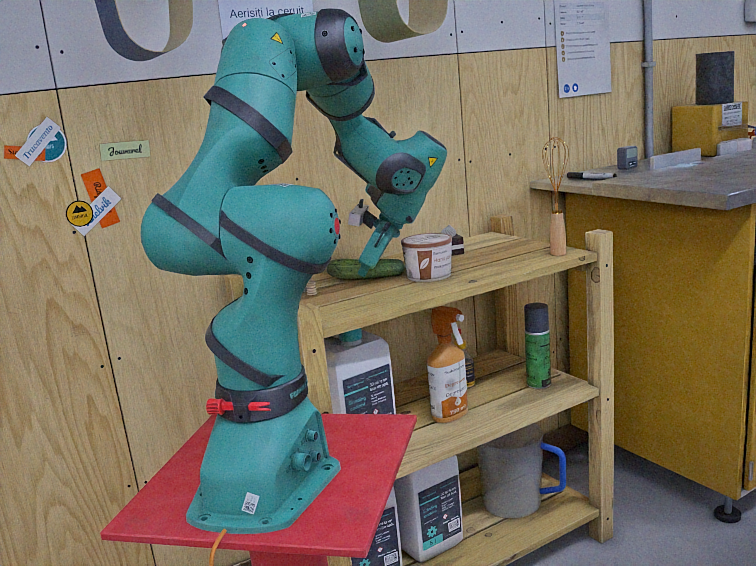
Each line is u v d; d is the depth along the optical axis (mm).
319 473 958
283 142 921
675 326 1819
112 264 1477
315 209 851
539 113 1989
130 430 1560
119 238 1475
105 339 1510
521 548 1683
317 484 932
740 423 1712
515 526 1768
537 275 1540
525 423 1604
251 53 930
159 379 1573
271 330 899
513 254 1672
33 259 1397
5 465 1437
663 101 2242
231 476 872
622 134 2172
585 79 2048
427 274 1510
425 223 1860
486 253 1705
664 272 1812
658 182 1698
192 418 1629
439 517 1653
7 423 1425
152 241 890
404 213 1486
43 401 1454
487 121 1902
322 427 978
